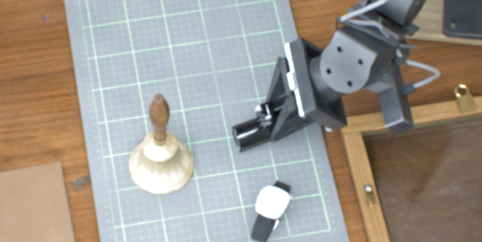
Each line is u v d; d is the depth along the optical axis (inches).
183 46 71.50
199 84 70.34
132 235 65.95
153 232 66.04
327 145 68.77
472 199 67.35
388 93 65.56
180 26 72.14
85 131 68.83
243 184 67.44
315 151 68.45
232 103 69.79
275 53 71.37
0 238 65.76
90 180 67.56
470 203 67.24
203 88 70.22
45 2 72.94
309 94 63.71
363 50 59.82
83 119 69.18
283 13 72.66
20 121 69.20
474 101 69.52
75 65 70.81
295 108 63.98
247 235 66.04
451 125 69.29
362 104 70.02
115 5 72.76
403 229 66.47
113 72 70.63
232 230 66.16
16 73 70.65
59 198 66.90
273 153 68.35
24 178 67.43
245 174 67.73
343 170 68.06
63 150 68.39
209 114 69.44
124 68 70.76
